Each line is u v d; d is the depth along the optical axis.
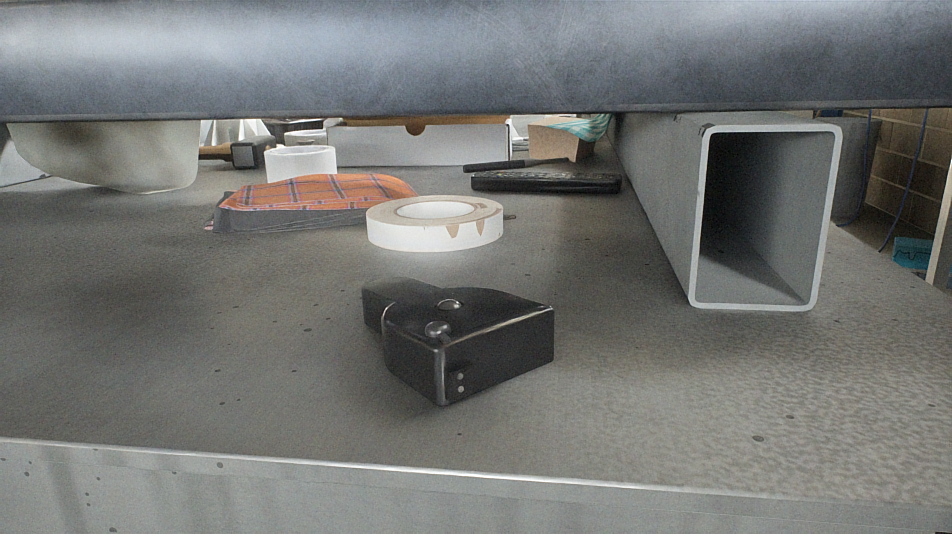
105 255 0.569
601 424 0.284
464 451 0.267
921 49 0.430
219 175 0.983
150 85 0.512
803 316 0.395
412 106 0.489
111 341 0.386
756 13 0.436
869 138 3.934
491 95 0.478
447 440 0.275
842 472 0.247
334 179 0.778
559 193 0.780
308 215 0.655
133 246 0.596
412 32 0.471
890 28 0.428
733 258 0.499
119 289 0.479
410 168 0.999
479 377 0.311
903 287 0.439
